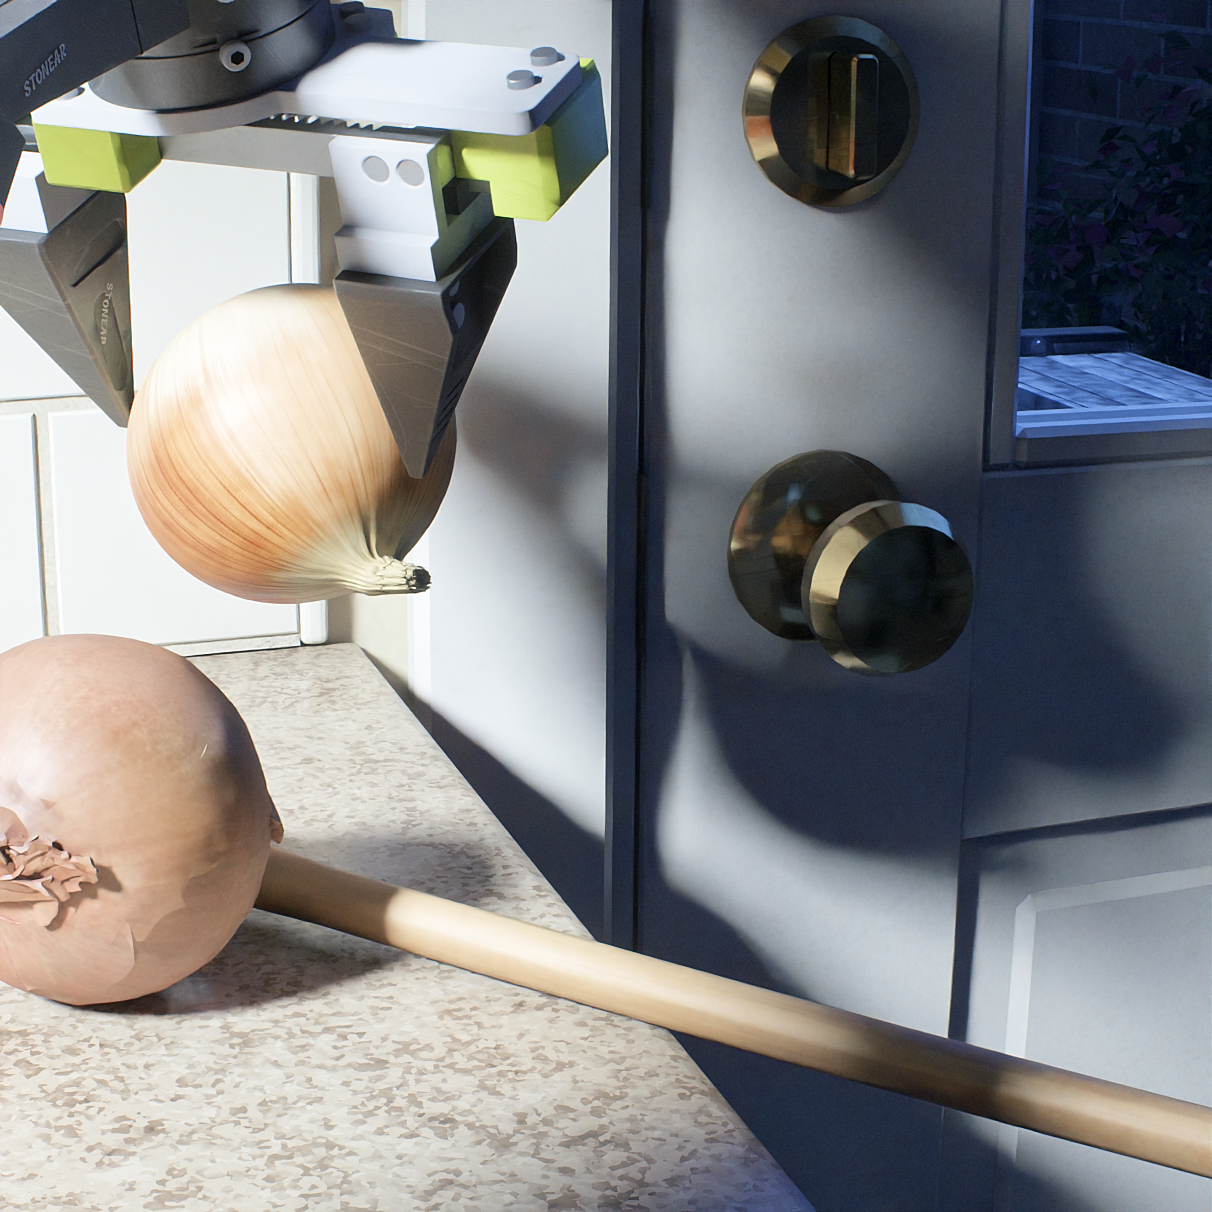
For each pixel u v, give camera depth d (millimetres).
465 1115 428
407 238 472
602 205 686
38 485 663
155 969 448
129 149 482
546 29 666
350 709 650
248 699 657
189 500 524
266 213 662
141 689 444
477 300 501
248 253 663
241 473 518
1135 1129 410
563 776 734
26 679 442
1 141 375
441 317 474
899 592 697
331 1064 447
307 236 667
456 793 588
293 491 520
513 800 731
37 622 673
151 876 435
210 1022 463
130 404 551
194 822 439
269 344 521
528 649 718
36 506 663
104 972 444
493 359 689
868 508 703
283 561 531
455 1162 411
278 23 464
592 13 669
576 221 685
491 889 530
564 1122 426
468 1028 463
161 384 529
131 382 550
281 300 532
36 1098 430
